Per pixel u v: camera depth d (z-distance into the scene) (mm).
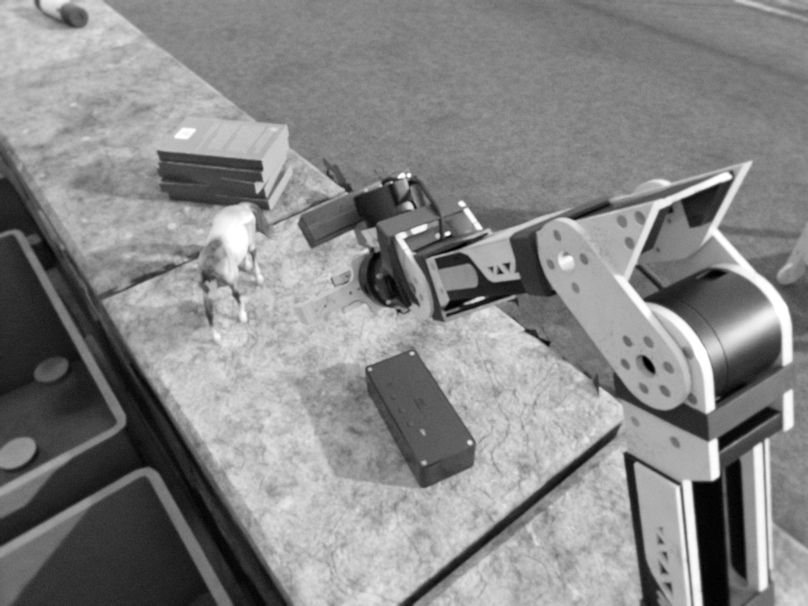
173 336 825
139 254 947
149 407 1736
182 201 1046
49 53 1495
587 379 767
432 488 662
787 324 290
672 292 293
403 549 616
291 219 1004
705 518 379
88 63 1451
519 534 623
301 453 693
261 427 719
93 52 1517
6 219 2480
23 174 1126
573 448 698
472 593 582
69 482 831
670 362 278
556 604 574
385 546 618
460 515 641
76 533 761
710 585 399
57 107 1297
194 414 734
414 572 600
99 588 841
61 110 1287
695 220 299
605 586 585
